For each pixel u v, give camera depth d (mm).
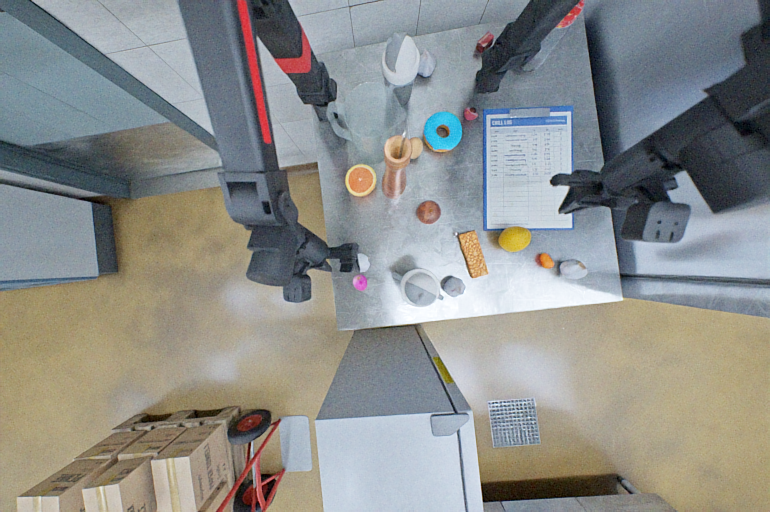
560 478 1394
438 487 605
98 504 1052
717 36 370
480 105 572
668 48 430
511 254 564
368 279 586
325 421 625
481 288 568
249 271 299
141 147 1224
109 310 1590
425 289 427
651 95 465
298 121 1019
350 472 619
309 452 1488
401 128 584
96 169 1380
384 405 661
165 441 1285
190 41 204
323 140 596
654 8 443
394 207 583
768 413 1325
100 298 1595
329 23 629
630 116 506
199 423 1400
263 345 1518
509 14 665
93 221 1486
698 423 1348
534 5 363
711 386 1345
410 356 979
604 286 550
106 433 1584
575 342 1395
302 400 1499
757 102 175
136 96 781
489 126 565
